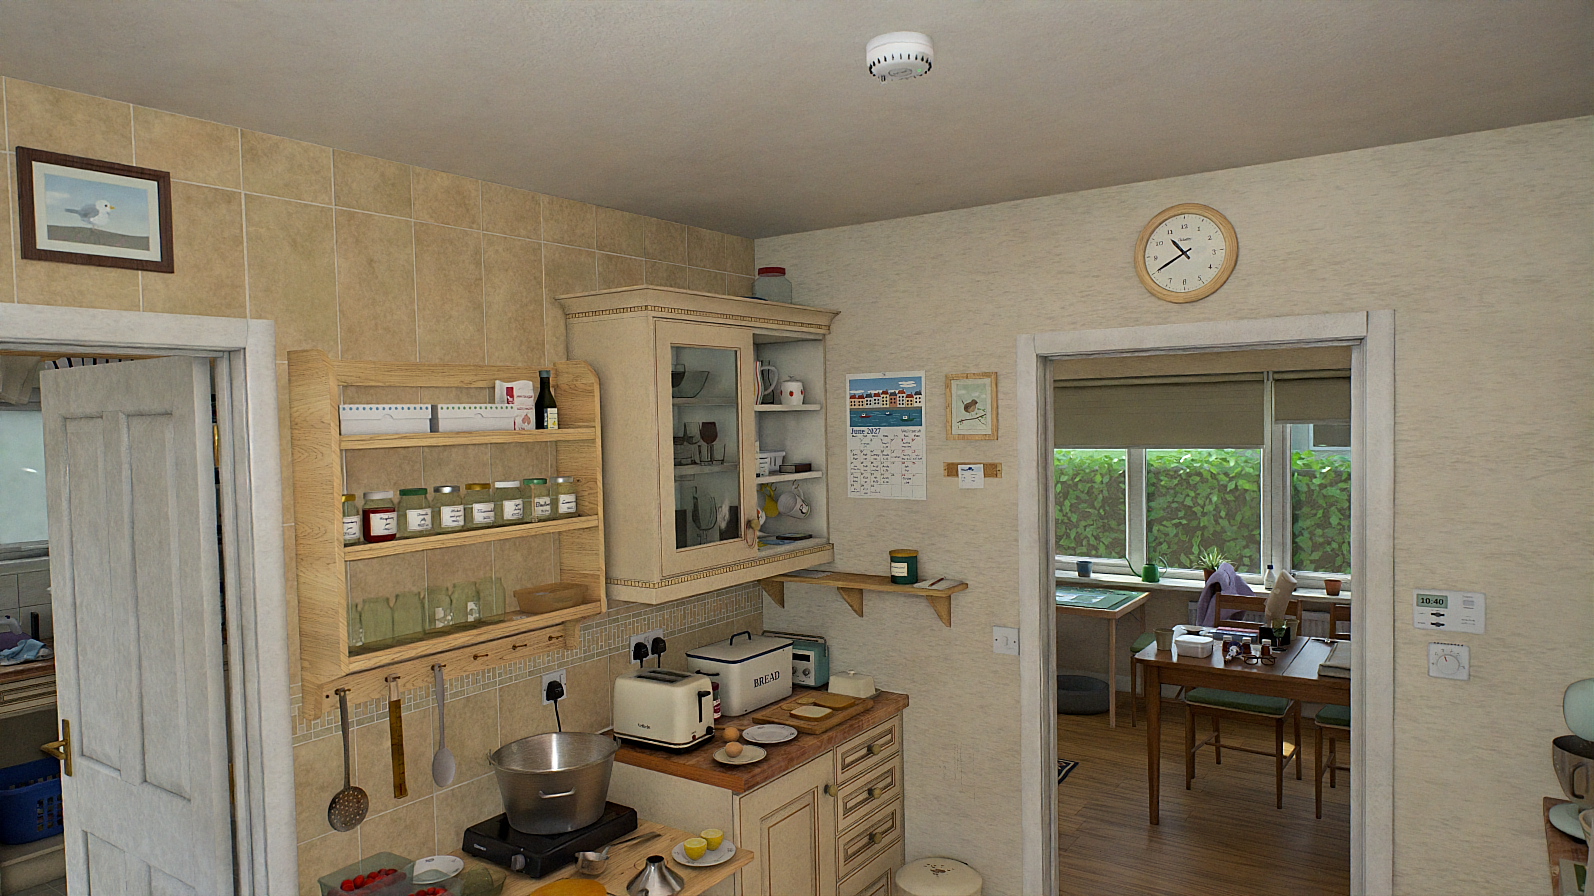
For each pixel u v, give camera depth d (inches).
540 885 92.75
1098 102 81.83
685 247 129.62
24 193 70.47
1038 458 119.18
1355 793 106.02
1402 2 62.73
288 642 87.09
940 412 126.27
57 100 72.85
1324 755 206.68
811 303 136.63
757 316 121.23
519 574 107.77
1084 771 200.53
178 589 89.30
